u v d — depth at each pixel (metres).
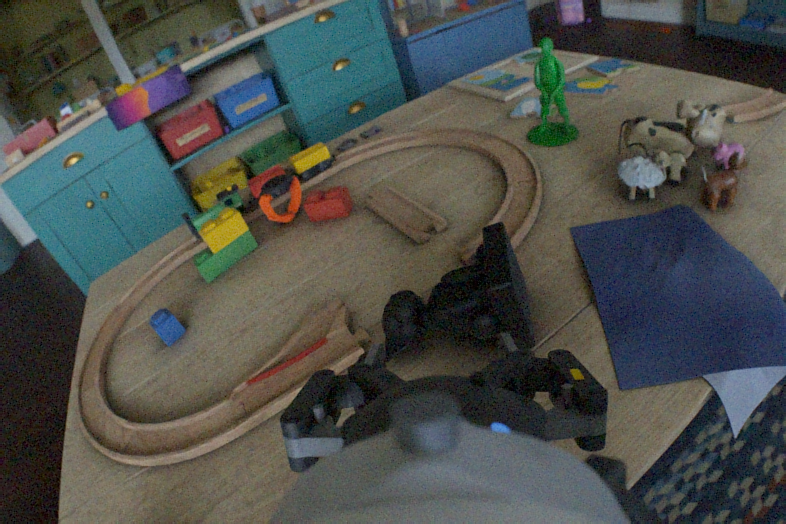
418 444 0.062
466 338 0.384
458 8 2.037
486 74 0.911
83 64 3.599
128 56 3.819
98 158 1.440
